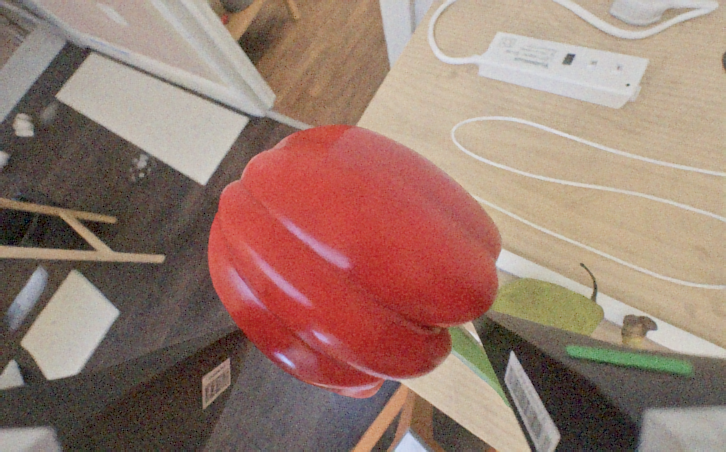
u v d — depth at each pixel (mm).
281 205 64
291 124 1420
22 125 1929
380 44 1429
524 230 265
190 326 1235
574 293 212
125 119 1775
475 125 308
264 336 70
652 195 247
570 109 287
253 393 1082
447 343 72
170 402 58
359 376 73
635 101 273
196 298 1268
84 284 1450
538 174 277
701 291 220
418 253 59
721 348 201
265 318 69
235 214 67
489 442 226
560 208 263
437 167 84
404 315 61
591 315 201
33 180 1837
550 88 291
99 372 57
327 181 64
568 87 280
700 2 269
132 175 1612
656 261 233
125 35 1487
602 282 238
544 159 279
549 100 295
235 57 1206
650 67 279
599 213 253
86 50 2122
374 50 1427
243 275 69
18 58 2100
